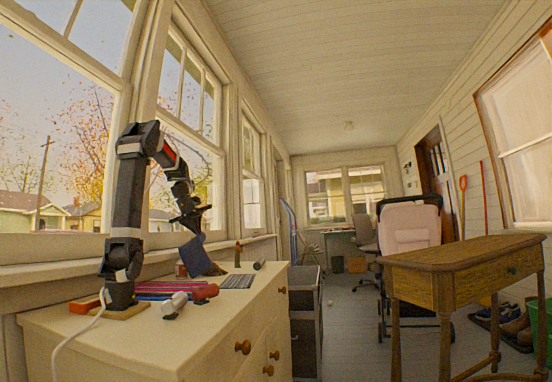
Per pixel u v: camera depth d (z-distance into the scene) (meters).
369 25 1.509
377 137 3.855
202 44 1.271
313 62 1.946
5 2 0.327
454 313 1.588
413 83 2.241
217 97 1.651
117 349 0.256
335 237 3.745
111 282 0.385
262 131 2.645
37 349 0.299
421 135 3.030
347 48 1.765
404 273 0.689
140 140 0.490
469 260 0.550
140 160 0.495
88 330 0.300
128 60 0.773
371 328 1.620
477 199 1.909
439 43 1.629
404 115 3.013
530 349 0.853
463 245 0.782
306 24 1.516
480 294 0.557
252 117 2.285
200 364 0.294
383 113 2.958
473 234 1.990
